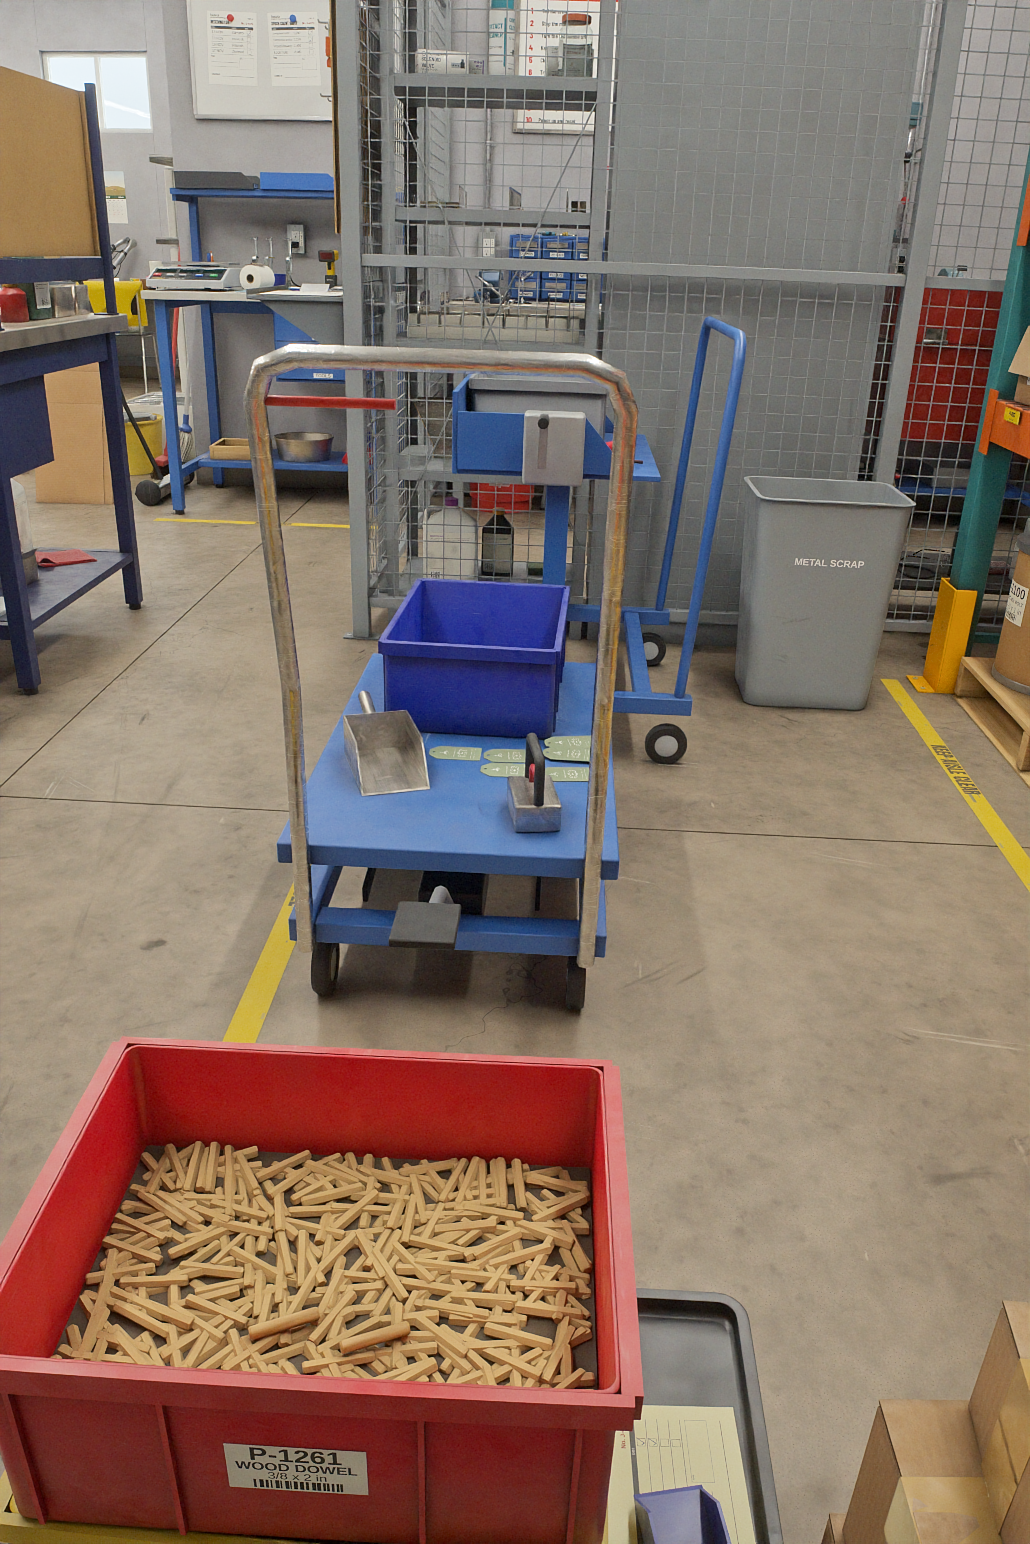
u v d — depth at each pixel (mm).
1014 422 2669
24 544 3464
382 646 1928
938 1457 745
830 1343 1233
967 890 2149
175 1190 923
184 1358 784
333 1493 704
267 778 2506
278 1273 847
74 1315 812
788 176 2893
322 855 1628
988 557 2993
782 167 2885
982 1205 1423
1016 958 1941
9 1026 1689
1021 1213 1411
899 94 2798
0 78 2554
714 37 2767
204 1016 1730
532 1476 690
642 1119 1553
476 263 2950
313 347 1210
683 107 2838
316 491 5435
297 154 4876
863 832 2357
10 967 1827
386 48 2813
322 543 4489
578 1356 797
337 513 5000
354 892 2077
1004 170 4759
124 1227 882
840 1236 1372
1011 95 4635
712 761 2665
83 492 5041
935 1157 1499
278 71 4721
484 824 1694
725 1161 1484
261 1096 946
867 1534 791
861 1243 1363
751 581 2897
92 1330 792
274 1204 908
